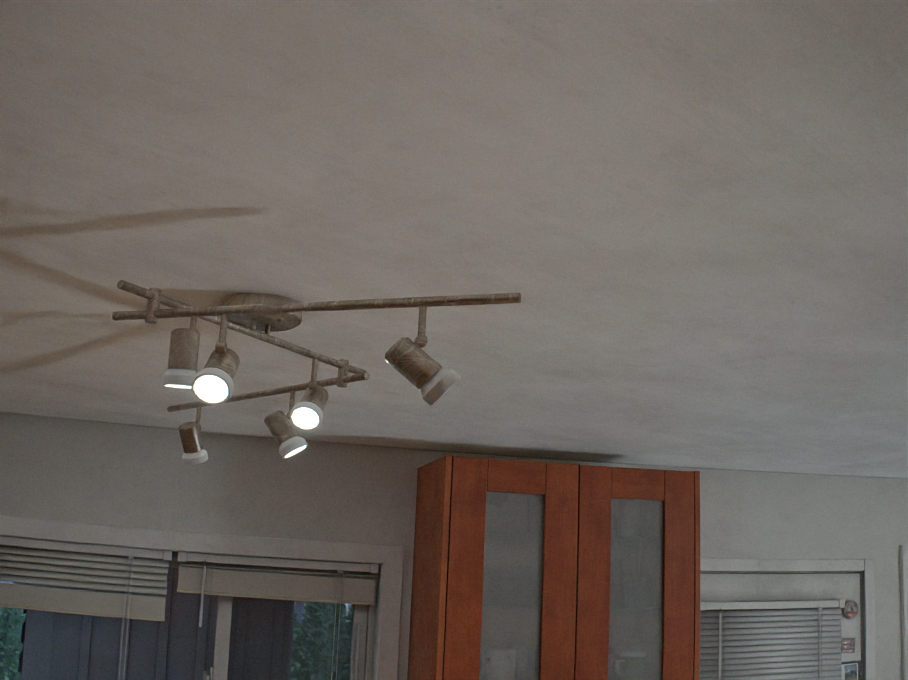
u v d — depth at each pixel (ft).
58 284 4.281
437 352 5.314
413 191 3.132
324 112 2.604
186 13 2.119
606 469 8.538
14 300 4.572
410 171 2.977
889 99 2.359
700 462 9.551
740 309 4.290
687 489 8.703
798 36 2.111
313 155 2.881
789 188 2.963
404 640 8.687
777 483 10.257
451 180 3.034
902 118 2.452
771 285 3.931
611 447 8.669
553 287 4.086
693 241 3.474
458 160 2.886
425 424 7.746
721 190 3.011
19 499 8.090
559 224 3.371
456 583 7.869
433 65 2.341
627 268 3.804
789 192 2.993
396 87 2.457
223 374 3.571
